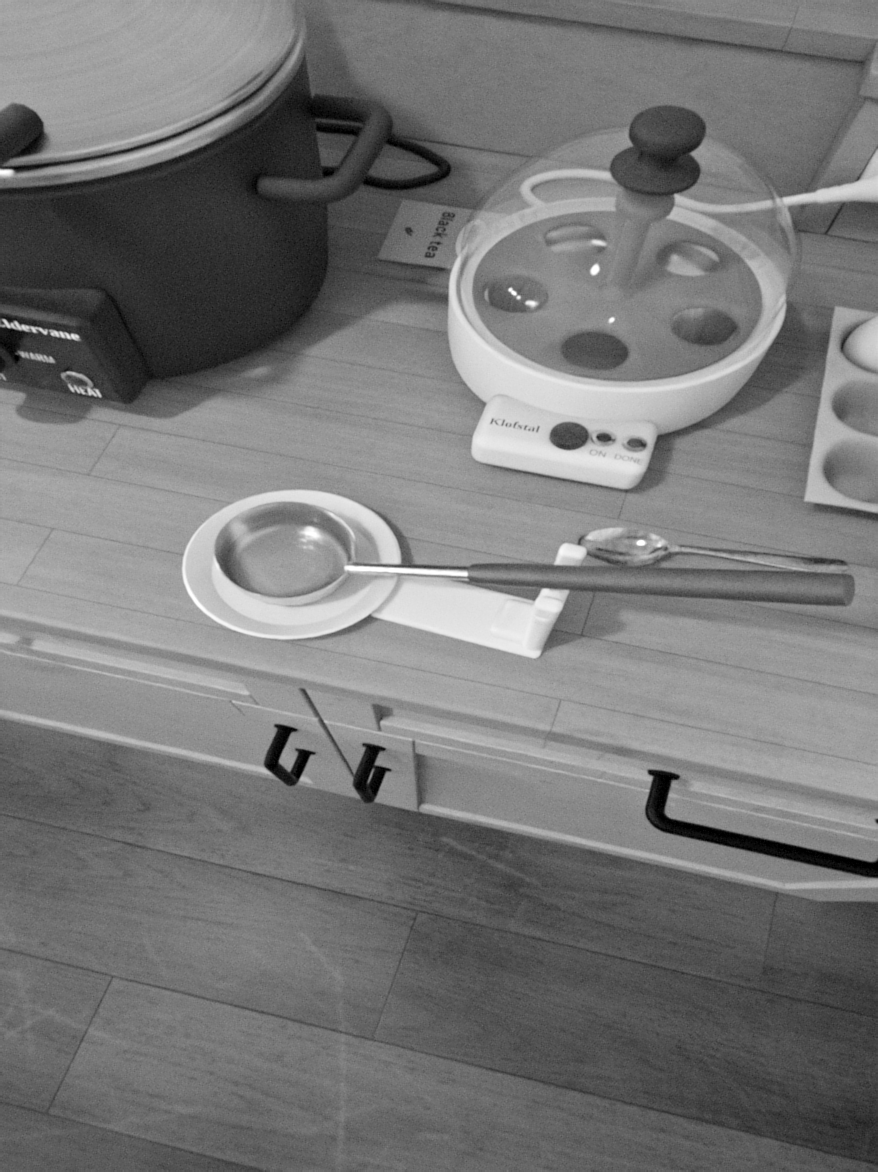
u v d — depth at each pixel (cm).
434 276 58.2
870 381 51.4
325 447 52.0
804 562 48.6
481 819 112.8
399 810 129.1
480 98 59.6
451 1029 116.4
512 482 51.1
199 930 121.6
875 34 49.7
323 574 47.7
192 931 121.5
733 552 48.0
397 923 122.2
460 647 46.4
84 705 93.9
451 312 49.2
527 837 127.6
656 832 89.7
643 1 50.9
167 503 50.2
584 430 47.5
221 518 48.3
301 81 42.1
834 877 92.8
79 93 36.3
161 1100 112.5
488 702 45.1
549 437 47.9
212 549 48.1
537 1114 112.2
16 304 42.9
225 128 38.3
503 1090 113.4
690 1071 114.5
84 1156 109.7
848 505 47.1
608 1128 111.6
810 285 58.2
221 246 43.9
